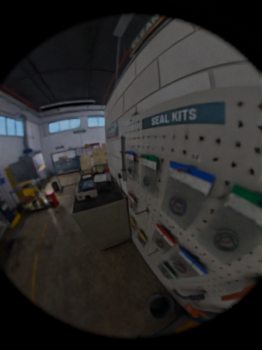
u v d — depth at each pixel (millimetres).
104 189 923
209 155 131
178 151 203
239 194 72
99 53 640
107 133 1108
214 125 102
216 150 115
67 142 4060
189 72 99
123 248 1055
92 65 1012
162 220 324
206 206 152
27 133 1741
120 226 904
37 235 802
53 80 915
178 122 174
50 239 872
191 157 172
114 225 844
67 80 1239
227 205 93
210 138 119
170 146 223
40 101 1480
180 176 192
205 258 132
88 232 694
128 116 478
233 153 85
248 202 56
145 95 290
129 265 794
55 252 699
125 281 569
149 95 274
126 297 360
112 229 855
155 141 273
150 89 251
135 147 406
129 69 298
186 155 184
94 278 545
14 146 1093
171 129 202
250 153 55
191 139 160
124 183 837
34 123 2102
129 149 472
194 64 71
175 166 200
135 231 739
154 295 350
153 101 266
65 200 2059
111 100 727
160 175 291
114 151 942
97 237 786
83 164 2601
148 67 193
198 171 146
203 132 129
